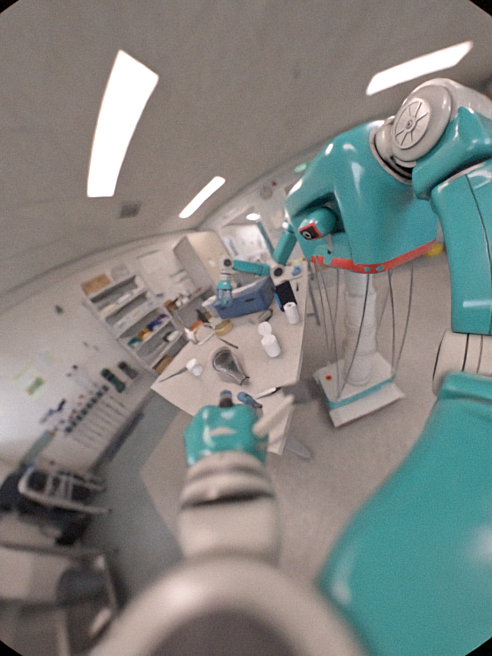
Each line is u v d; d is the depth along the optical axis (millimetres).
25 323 714
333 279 2283
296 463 603
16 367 584
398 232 148
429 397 433
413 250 158
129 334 1880
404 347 748
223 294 720
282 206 2280
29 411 598
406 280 1216
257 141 1035
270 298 741
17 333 633
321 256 404
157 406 1685
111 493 666
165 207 1679
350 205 165
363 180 120
